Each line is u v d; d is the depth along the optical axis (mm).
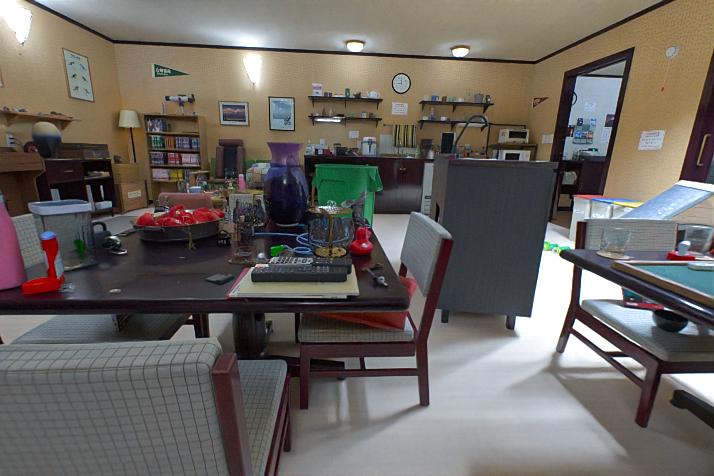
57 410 390
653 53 3220
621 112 3576
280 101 5109
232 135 5210
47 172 3296
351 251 1042
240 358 1240
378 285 822
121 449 426
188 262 944
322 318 1189
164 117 5079
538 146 5066
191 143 5070
